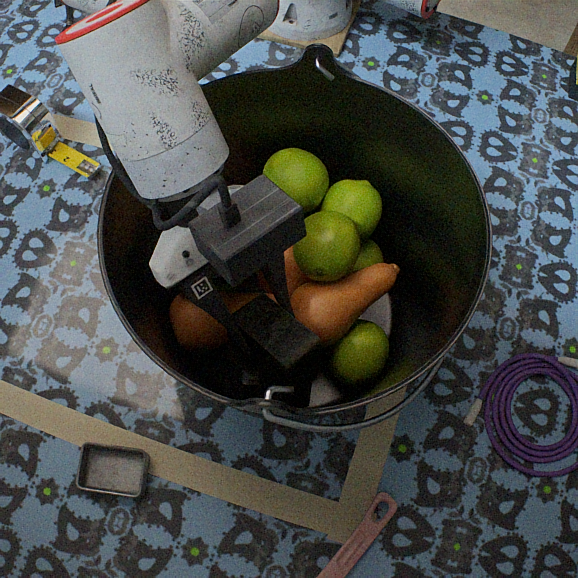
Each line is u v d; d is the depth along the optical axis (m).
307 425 0.441
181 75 0.415
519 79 0.875
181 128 0.424
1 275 0.725
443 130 0.548
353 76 0.575
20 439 0.645
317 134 0.643
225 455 0.646
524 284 0.735
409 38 0.900
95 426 0.654
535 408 0.672
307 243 0.580
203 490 0.630
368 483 0.636
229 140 0.632
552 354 0.699
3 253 0.738
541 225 0.770
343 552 0.592
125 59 0.385
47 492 0.622
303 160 0.616
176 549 0.604
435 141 0.561
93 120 0.824
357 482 0.637
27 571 0.585
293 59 0.875
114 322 0.704
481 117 0.840
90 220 0.759
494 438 0.651
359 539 0.599
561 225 0.771
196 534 0.611
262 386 0.600
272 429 0.659
